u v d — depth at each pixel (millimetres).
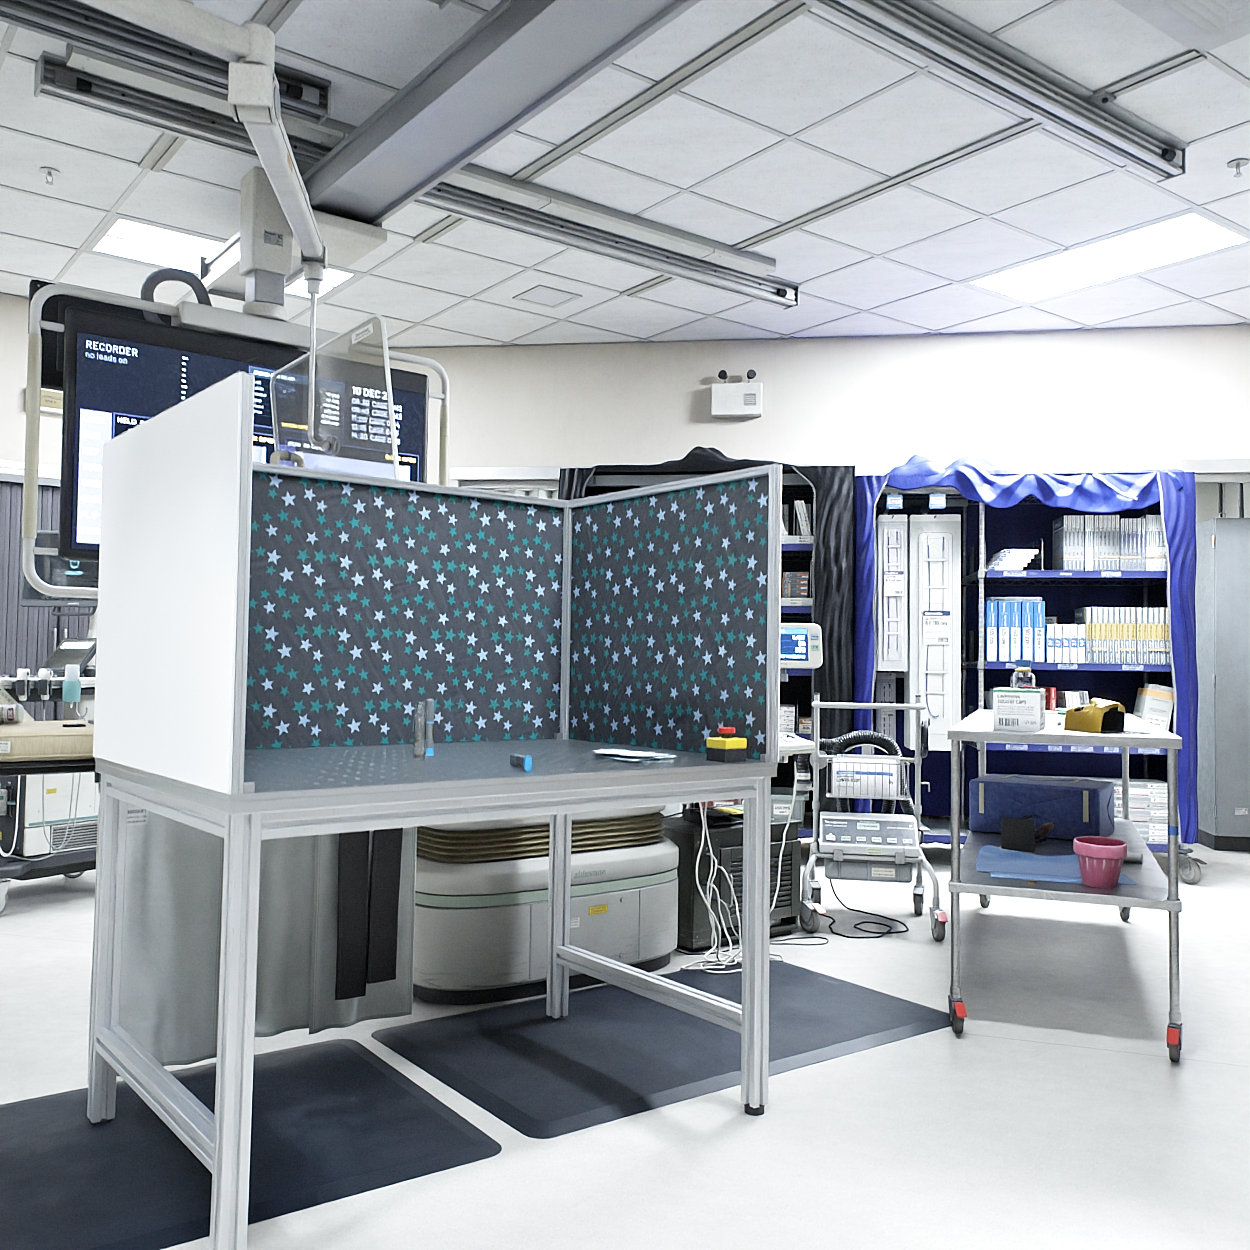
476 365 7089
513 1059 2965
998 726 3375
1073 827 4138
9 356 6272
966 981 3822
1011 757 6432
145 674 2291
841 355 6775
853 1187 2304
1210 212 4897
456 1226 2121
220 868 2920
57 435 6405
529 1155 2424
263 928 2999
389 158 3776
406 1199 2223
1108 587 6396
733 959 4044
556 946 3288
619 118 4105
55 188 4848
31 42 3710
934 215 4958
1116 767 6352
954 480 5893
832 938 4382
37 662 5763
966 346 6675
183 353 3992
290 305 6359
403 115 3508
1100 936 4511
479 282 5913
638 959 3791
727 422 6855
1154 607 6324
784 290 5781
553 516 3377
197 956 2874
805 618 6621
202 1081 2793
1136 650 5796
